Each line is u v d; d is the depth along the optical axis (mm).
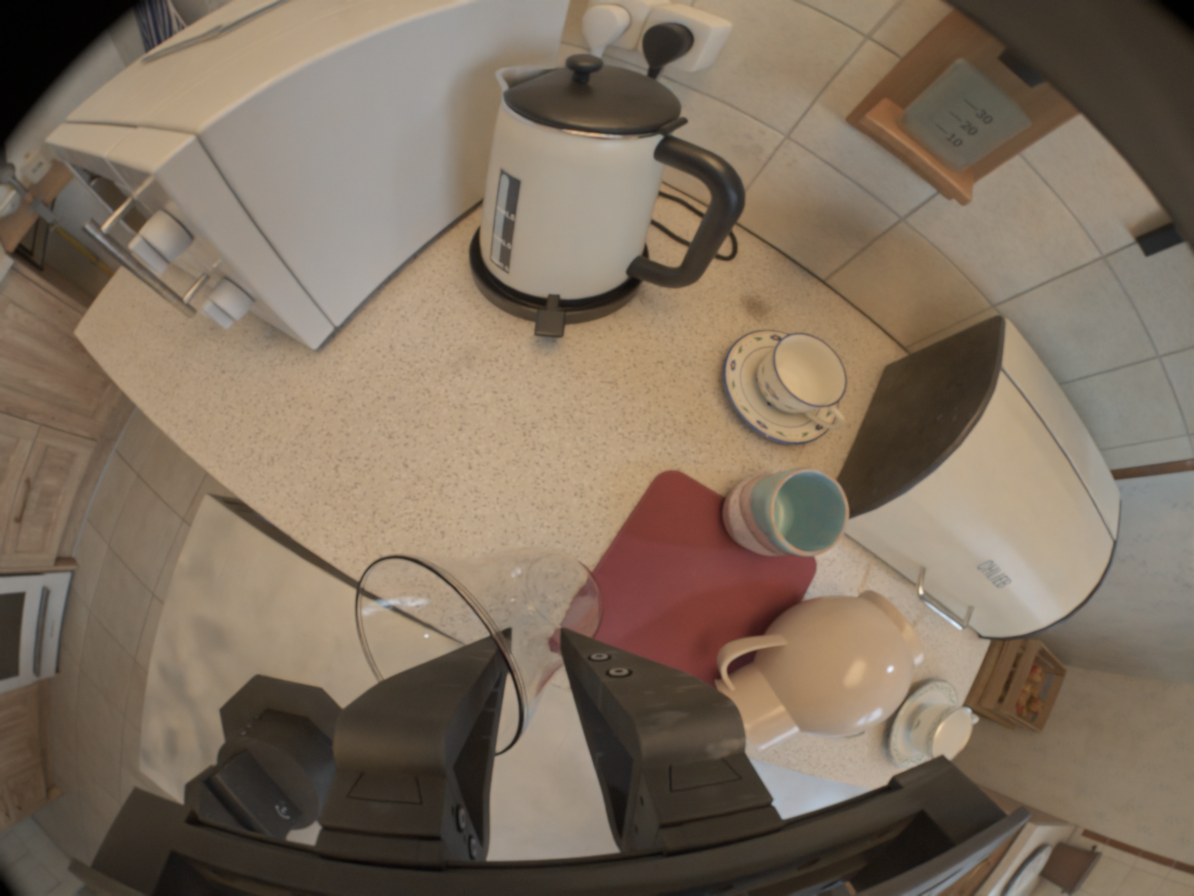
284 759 260
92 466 702
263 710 314
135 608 798
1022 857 598
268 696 319
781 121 279
